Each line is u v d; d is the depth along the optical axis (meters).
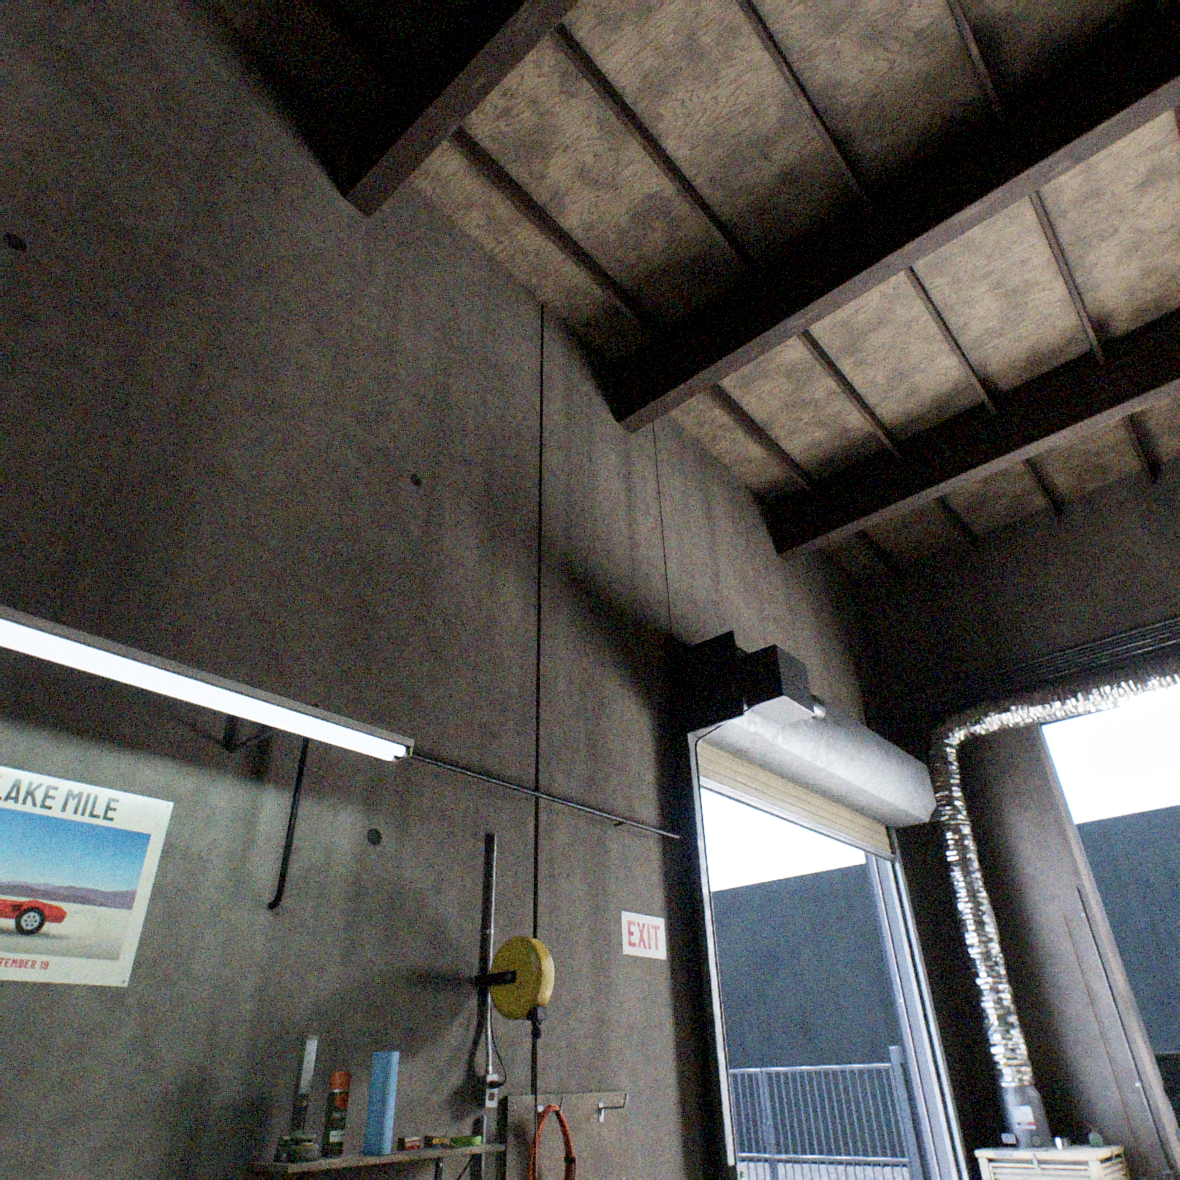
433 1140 2.711
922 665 8.293
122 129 3.425
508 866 3.589
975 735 7.401
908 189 4.930
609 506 5.461
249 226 3.797
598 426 5.757
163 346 3.188
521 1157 3.081
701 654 5.121
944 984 6.915
